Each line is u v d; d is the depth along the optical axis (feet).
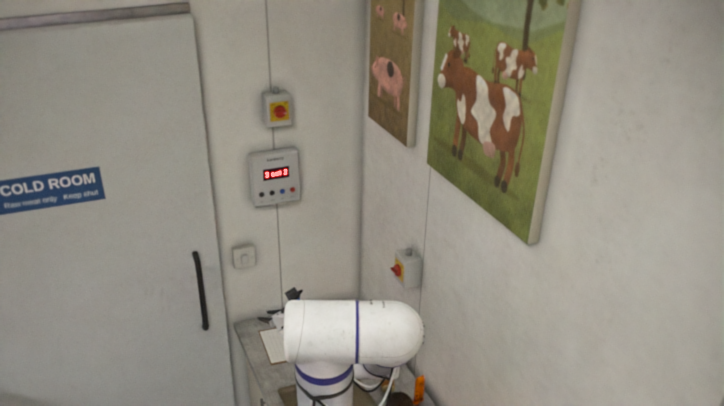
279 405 8.097
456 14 5.893
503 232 6.056
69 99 7.148
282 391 8.266
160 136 7.651
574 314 5.329
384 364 4.910
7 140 7.163
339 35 7.958
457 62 6.030
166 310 8.845
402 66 7.053
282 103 7.943
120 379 9.174
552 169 5.235
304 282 9.617
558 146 5.115
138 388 9.345
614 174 4.620
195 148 7.851
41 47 6.813
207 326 8.940
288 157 8.370
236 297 9.386
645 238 4.467
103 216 7.923
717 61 3.714
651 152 4.277
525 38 5.069
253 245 8.982
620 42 4.340
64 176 7.541
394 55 7.177
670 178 4.175
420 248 7.746
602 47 4.495
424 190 7.365
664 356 4.513
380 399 8.143
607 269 4.870
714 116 3.799
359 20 7.941
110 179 7.724
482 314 6.700
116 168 7.681
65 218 7.792
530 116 5.195
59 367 8.780
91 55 6.996
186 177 7.997
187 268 8.625
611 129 4.564
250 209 8.758
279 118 8.026
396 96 7.325
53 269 8.065
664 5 3.969
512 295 6.119
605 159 4.673
